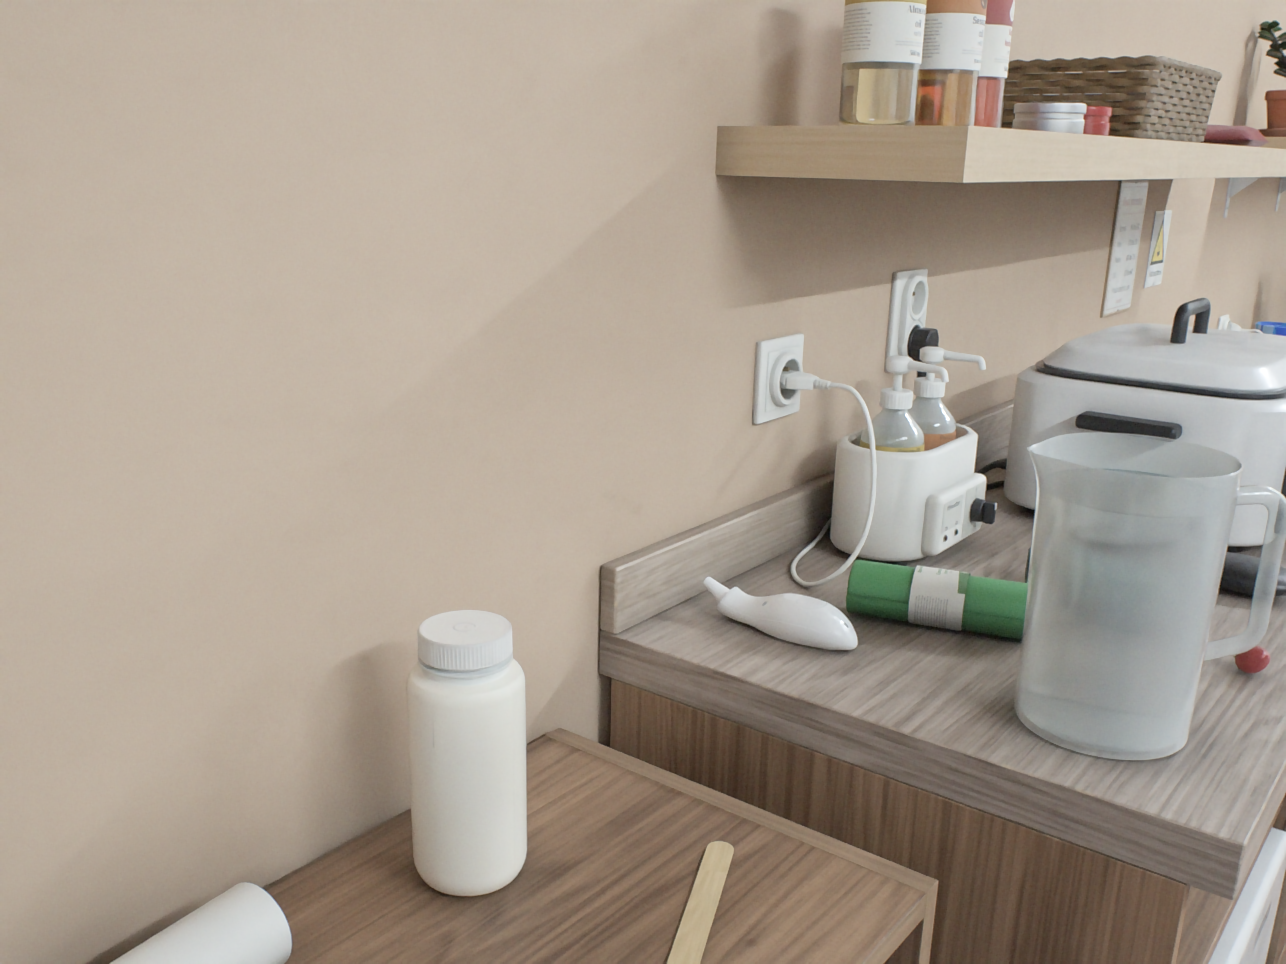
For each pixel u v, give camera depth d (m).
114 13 0.567
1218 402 1.162
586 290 0.886
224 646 0.690
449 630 0.700
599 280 0.896
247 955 0.620
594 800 0.839
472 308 0.795
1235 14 2.228
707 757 0.939
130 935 0.679
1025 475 1.300
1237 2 2.223
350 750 0.787
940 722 0.835
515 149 0.798
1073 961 0.778
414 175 0.733
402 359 0.755
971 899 0.816
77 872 0.643
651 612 1.009
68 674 0.616
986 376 1.577
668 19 0.899
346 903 0.719
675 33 0.909
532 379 0.858
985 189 1.448
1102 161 1.099
